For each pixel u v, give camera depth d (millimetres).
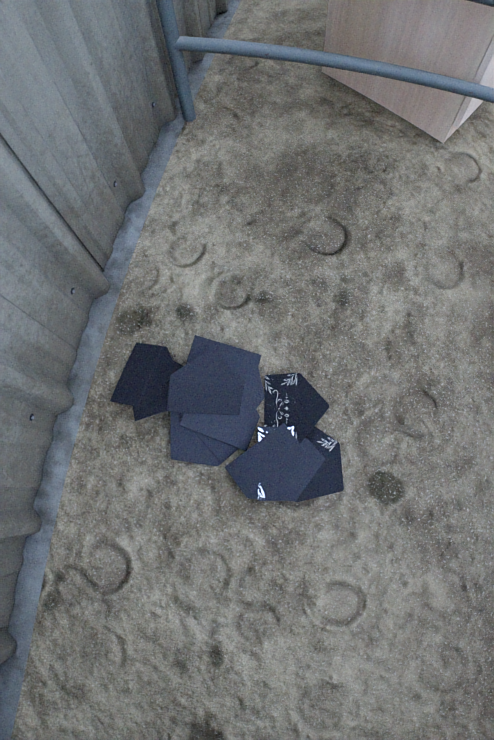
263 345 1073
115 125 920
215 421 992
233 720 831
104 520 948
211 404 979
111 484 971
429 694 854
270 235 1158
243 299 1105
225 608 903
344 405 1037
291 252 1145
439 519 968
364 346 1078
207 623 892
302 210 1182
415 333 1091
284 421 1004
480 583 927
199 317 1089
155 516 955
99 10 761
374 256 1148
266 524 958
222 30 1401
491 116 1316
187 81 1125
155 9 976
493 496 984
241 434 1003
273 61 1355
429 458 1007
